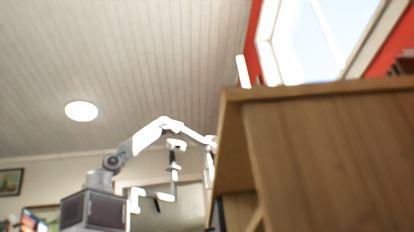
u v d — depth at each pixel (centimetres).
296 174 49.5
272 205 46.7
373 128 54.8
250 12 279.3
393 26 99.2
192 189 660.4
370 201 47.9
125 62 322.0
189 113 415.9
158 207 709.6
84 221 108.0
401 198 48.4
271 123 54.2
